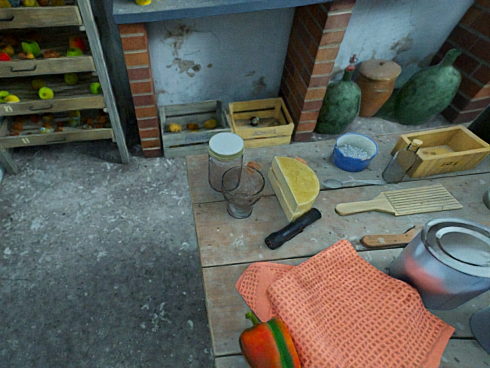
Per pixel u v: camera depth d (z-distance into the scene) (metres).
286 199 0.713
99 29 1.838
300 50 1.879
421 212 0.705
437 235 0.542
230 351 0.556
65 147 2.194
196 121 2.263
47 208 1.880
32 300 1.545
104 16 1.801
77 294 1.550
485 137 0.785
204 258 0.665
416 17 2.051
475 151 0.734
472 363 0.542
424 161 0.730
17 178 2.035
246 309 0.598
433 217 0.702
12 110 1.725
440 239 0.539
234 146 0.685
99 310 1.497
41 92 1.753
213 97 2.284
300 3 1.454
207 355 1.360
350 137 0.809
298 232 0.690
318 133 2.162
